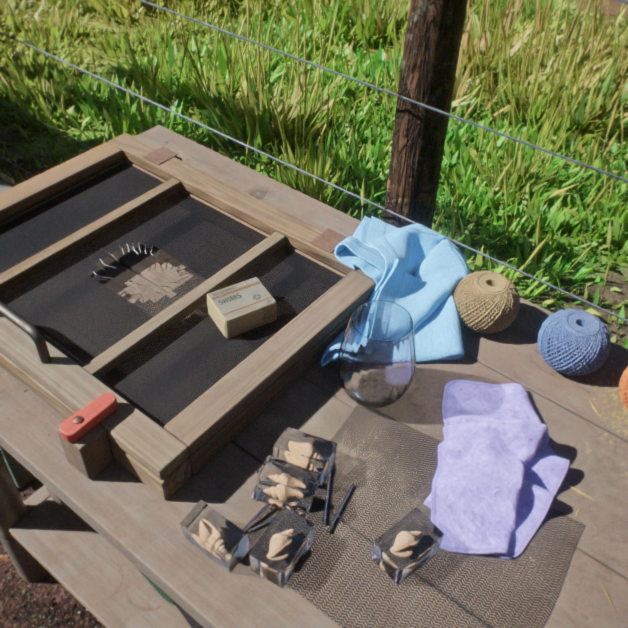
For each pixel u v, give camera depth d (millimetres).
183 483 749
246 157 2651
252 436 803
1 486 1268
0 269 951
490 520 726
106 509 730
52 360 803
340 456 786
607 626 657
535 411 842
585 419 839
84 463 732
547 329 869
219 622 649
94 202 1070
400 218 1358
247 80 2865
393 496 751
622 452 802
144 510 730
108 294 921
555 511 743
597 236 2440
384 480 765
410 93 1195
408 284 944
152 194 1055
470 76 3394
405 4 3686
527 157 2736
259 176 1196
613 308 2211
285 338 840
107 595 1252
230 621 650
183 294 972
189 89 3055
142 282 989
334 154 2758
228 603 662
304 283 998
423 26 1118
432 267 971
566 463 762
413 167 1280
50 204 1063
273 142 2784
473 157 2645
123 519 722
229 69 3277
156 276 1000
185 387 810
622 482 773
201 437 735
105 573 1282
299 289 939
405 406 840
